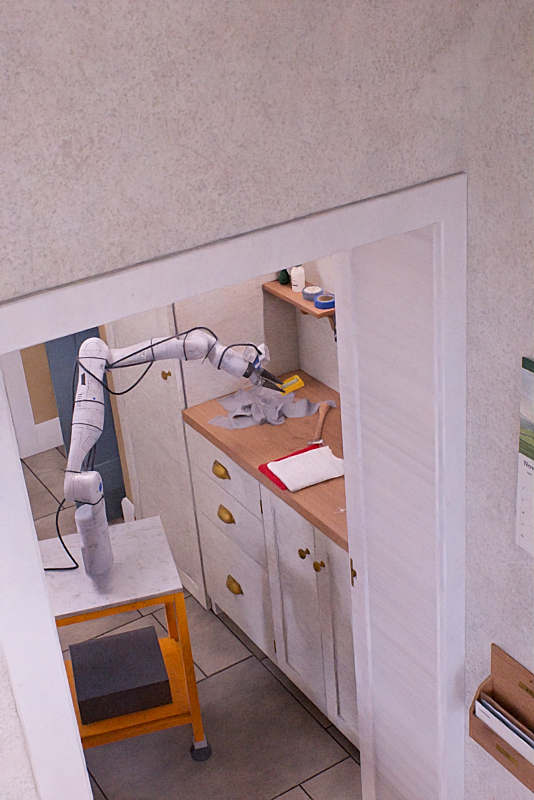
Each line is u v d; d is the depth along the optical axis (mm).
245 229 1835
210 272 1807
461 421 2263
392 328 2275
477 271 2093
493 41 1867
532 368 2030
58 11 1538
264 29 1719
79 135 1621
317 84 1807
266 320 3882
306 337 3927
